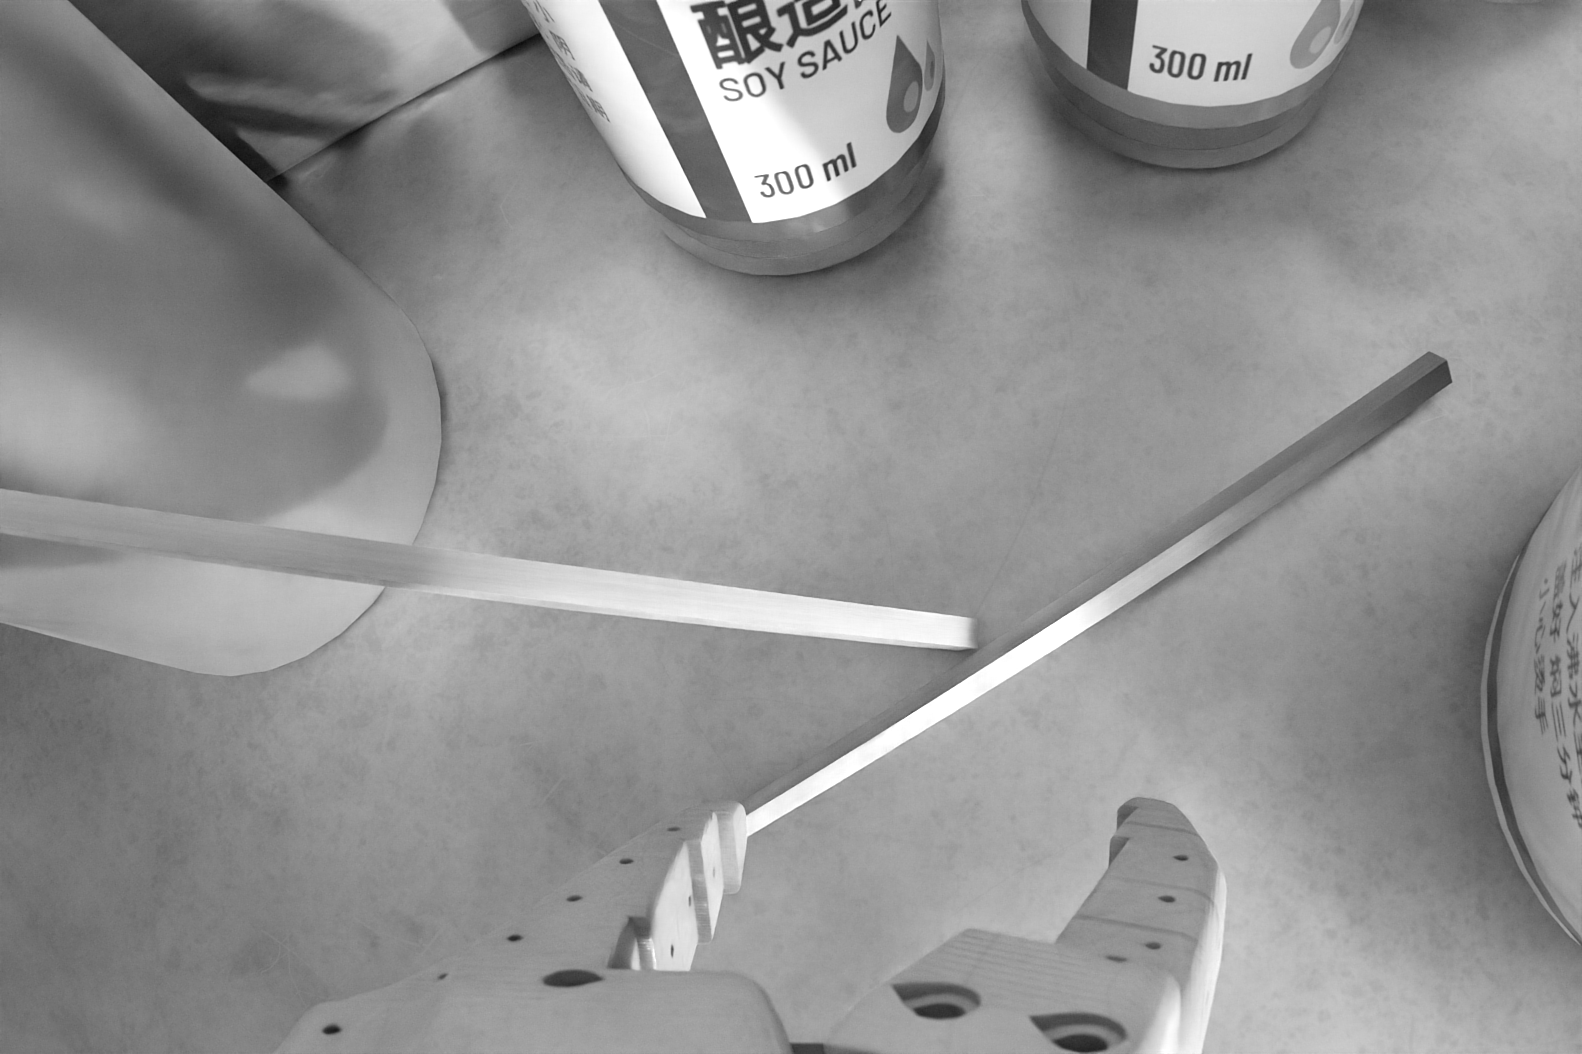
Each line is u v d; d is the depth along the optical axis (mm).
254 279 158
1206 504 191
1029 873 185
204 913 203
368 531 198
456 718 205
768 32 148
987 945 89
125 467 141
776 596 168
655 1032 75
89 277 125
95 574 151
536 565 145
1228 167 209
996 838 187
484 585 140
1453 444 191
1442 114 205
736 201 188
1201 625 190
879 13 158
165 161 139
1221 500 190
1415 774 179
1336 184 205
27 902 210
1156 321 204
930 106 192
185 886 205
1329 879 178
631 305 219
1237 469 195
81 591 153
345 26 211
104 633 170
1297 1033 172
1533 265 196
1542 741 143
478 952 111
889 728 188
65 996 204
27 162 112
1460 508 188
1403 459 191
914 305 211
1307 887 178
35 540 137
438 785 203
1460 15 210
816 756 191
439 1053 73
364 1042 86
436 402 216
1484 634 183
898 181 198
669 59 151
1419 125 205
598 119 180
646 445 212
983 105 219
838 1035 74
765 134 169
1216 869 123
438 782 203
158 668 217
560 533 211
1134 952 106
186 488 153
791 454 208
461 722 205
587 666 204
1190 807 184
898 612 182
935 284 211
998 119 218
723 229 198
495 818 200
